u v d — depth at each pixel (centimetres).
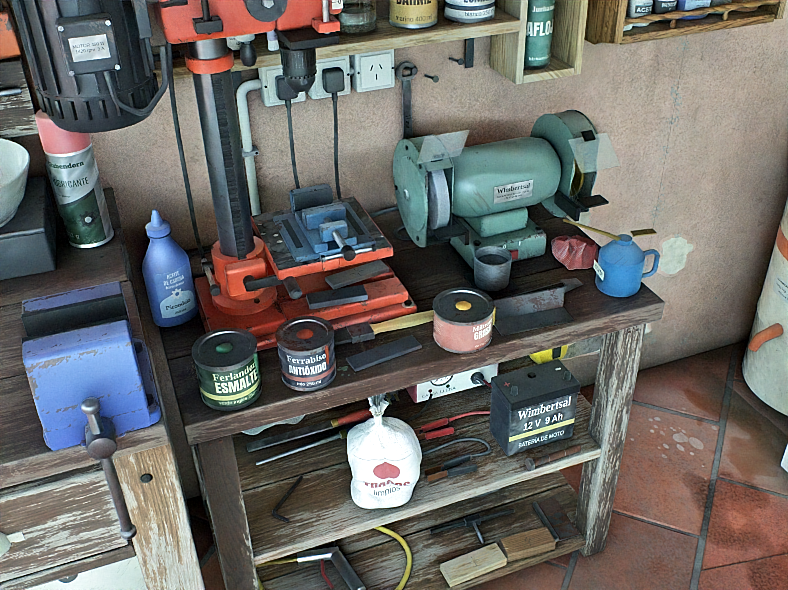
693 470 185.5
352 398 118.4
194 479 179.0
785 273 183.6
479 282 134.9
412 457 133.5
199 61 105.1
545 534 162.3
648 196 183.7
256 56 120.1
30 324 84.6
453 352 122.2
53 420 81.1
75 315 85.8
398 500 138.2
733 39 169.4
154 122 135.5
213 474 119.0
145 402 84.0
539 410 145.0
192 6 99.4
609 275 131.6
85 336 81.1
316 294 127.3
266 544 133.6
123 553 103.0
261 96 139.0
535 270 140.3
